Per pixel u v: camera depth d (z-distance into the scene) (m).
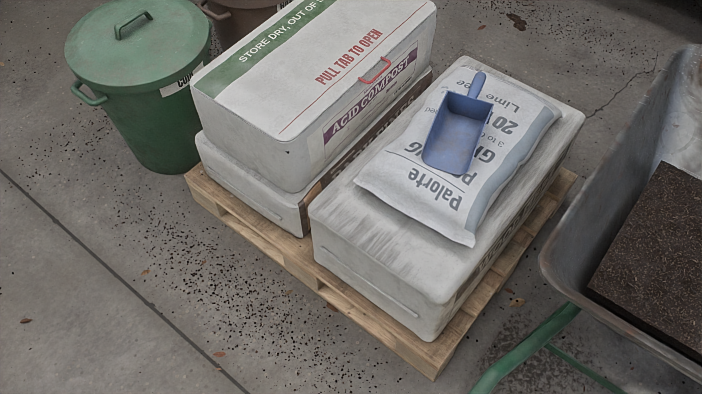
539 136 1.438
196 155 1.947
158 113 1.706
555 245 1.114
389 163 1.352
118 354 1.620
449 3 2.544
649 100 1.335
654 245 1.253
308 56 1.498
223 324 1.671
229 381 1.574
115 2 1.755
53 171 2.005
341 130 1.505
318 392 1.555
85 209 1.910
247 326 1.667
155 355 1.618
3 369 1.597
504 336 1.644
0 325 1.673
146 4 1.741
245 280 1.753
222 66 1.478
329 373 1.585
